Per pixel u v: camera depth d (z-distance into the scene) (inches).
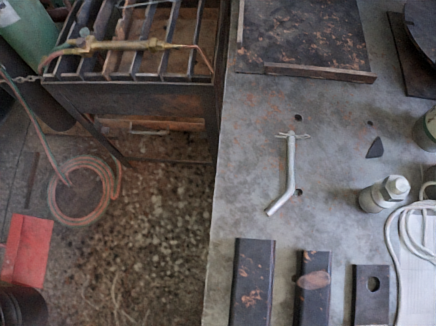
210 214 56.20
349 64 24.17
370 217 20.13
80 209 57.58
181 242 54.70
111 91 31.53
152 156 60.61
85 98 33.76
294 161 21.27
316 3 26.73
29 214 57.64
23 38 34.14
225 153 22.26
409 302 17.92
